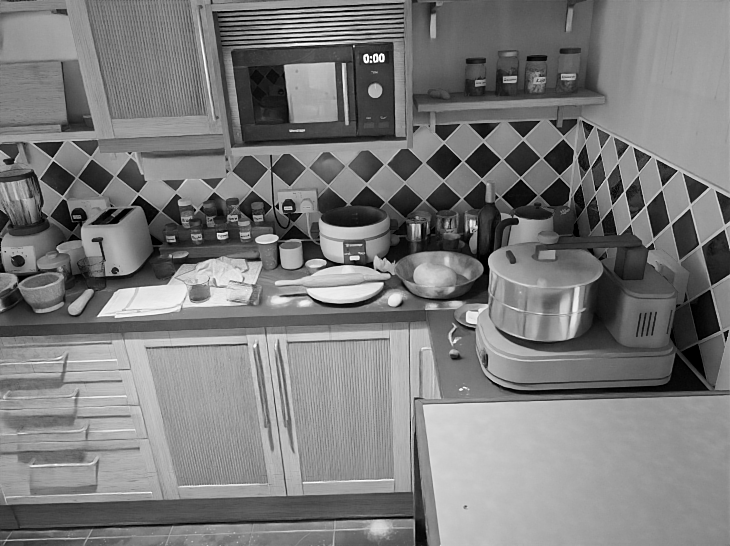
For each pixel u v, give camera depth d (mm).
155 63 1723
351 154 2156
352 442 1963
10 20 1974
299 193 2177
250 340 1792
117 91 1757
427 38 1997
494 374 1359
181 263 2139
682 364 1423
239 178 2195
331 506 2159
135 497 2061
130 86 1751
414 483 1132
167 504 2155
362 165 2173
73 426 1936
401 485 2037
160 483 2034
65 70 2041
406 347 1802
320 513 2173
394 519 2165
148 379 1852
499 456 964
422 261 1972
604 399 1087
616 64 1790
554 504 868
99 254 1989
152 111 1781
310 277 1803
